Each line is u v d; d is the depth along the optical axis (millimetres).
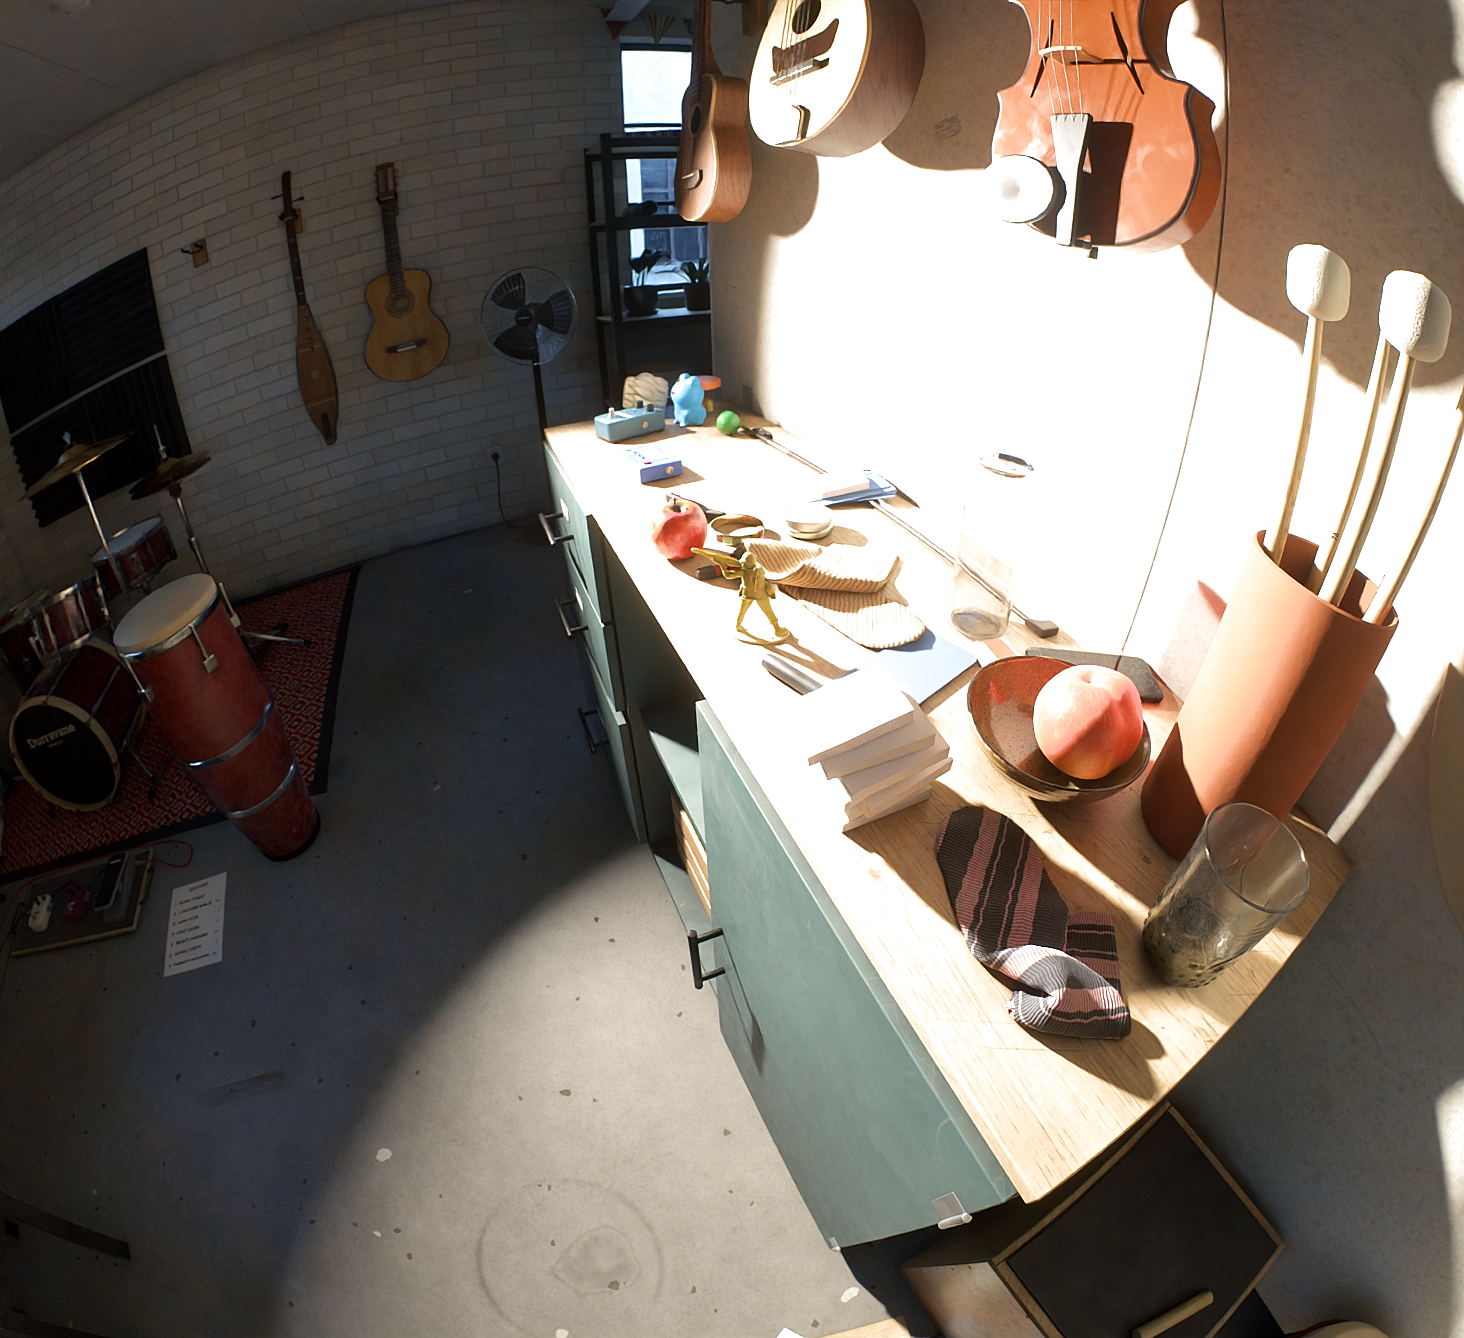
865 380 859
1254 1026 445
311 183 1652
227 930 1209
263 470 2280
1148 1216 422
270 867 1375
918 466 814
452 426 2579
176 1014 1002
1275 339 311
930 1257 643
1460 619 225
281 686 1978
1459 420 149
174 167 1277
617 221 1999
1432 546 238
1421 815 273
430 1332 604
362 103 1523
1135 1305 342
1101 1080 266
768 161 858
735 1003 809
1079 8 222
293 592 2542
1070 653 557
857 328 830
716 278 1195
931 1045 306
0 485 1527
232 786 1170
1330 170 190
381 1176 829
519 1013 1130
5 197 795
